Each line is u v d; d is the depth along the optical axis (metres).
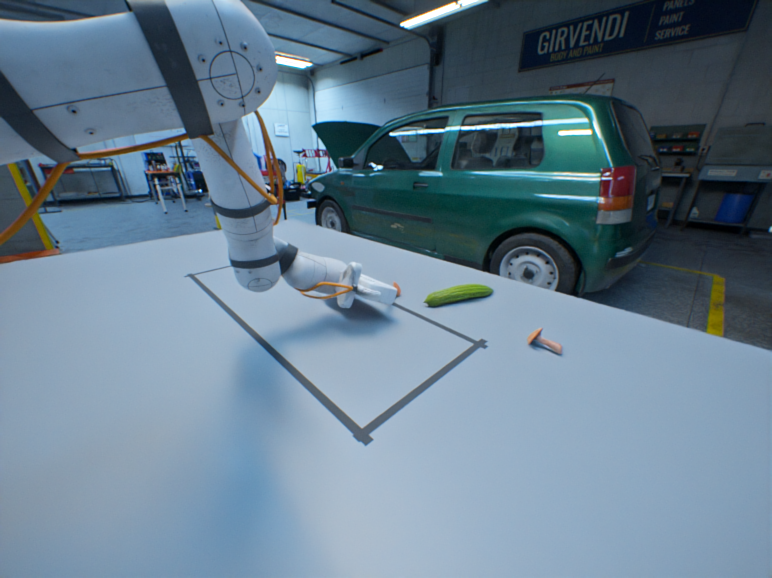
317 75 10.126
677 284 2.730
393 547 0.277
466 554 0.271
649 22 4.503
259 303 0.730
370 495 0.319
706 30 4.153
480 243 2.356
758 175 3.893
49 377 0.490
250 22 0.235
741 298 2.463
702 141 4.493
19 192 3.244
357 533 0.287
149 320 0.657
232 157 0.356
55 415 0.418
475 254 2.441
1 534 0.287
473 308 0.702
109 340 0.587
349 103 9.359
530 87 5.863
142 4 0.199
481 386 0.467
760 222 4.318
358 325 0.634
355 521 0.296
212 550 0.275
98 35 0.194
